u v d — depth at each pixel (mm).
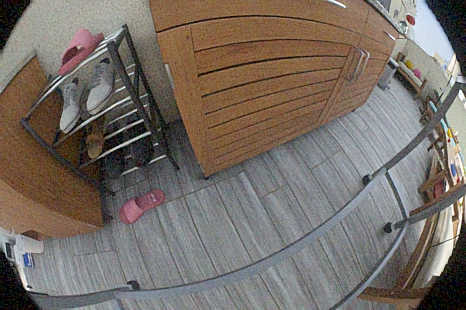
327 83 449
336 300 360
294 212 634
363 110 982
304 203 652
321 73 393
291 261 520
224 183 719
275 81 356
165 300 423
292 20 219
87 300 148
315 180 706
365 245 488
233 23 199
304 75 375
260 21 208
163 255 544
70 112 314
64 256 422
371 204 600
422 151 738
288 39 264
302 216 621
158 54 557
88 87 478
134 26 401
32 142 215
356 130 866
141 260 520
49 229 299
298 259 520
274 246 563
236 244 577
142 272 489
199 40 206
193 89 281
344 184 683
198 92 292
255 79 328
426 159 682
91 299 166
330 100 550
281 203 660
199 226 619
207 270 517
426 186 455
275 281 477
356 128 875
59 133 355
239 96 352
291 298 421
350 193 652
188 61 229
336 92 518
